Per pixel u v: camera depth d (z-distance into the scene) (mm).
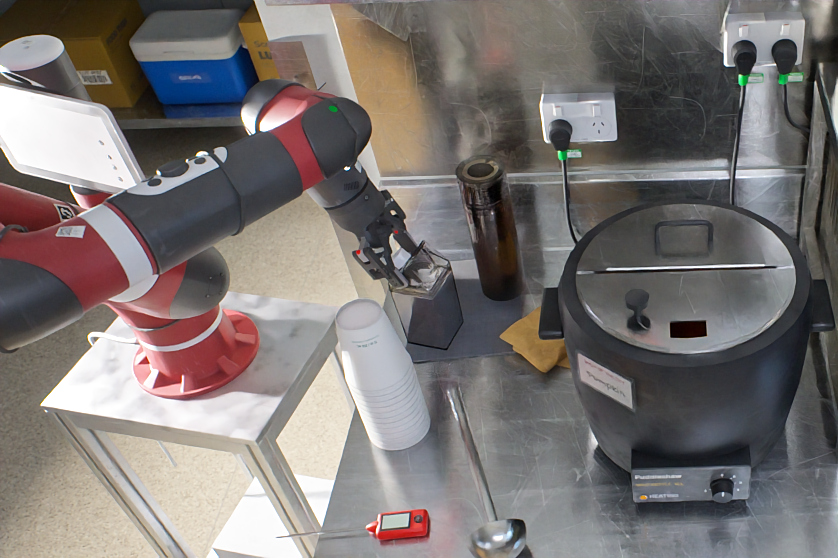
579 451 1361
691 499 1267
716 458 1228
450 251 1676
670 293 1172
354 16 1381
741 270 1200
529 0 1370
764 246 1235
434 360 1491
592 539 1258
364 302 1253
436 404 1428
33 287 897
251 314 1742
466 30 1401
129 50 3264
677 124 1529
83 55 3131
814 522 1271
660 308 1154
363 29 1396
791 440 1370
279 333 1706
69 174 1366
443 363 1488
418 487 1321
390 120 1509
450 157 1563
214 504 2364
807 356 1486
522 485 1321
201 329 1576
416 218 1623
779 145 1563
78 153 1321
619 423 1207
